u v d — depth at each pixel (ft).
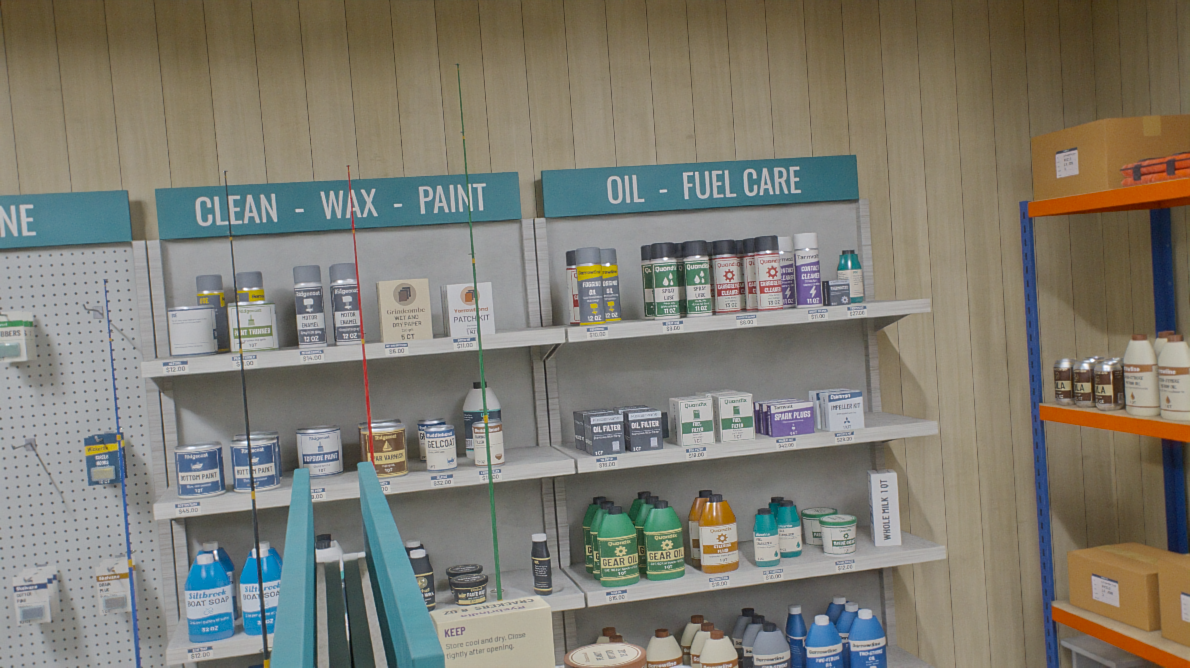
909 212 11.800
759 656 10.326
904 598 11.904
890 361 11.798
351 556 5.399
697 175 11.067
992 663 12.148
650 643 10.411
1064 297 12.224
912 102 11.774
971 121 11.927
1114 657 11.580
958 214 11.924
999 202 12.024
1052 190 10.688
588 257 9.838
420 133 10.676
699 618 10.748
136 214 10.147
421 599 2.816
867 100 11.664
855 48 11.619
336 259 10.432
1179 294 11.231
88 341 9.986
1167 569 9.771
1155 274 11.316
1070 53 12.159
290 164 10.425
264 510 10.351
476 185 10.596
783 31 11.443
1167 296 11.311
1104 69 12.005
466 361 10.719
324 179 10.495
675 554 10.100
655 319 10.097
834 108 11.586
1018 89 12.036
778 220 11.371
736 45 11.338
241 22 10.300
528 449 10.652
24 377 9.882
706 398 10.105
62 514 9.978
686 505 11.237
